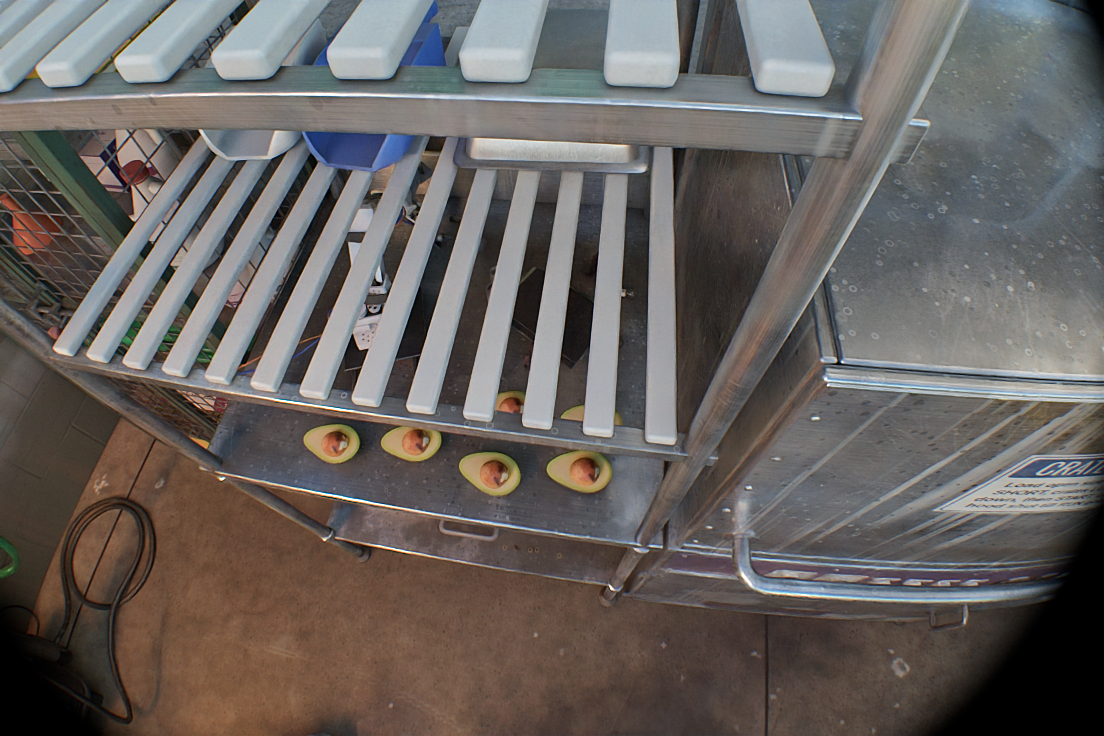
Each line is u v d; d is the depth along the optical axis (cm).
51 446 165.4
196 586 158.6
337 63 21.8
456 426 51.8
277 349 56.6
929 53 16.3
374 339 56.5
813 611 119.3
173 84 24.0
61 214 76.5
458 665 143.0
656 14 21.3
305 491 89.8
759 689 132.9
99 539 168.1
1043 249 39.0
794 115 19.6
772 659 137.1
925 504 51.3
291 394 54.9
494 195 127.1
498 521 84.7
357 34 22.1
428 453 89.3
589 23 79.5
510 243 63.1
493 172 70.8
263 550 164.9
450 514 85.9
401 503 87.5
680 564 88.5
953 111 49.8
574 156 69.4
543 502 86.0
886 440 40.3
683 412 87.3
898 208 42.7
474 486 88.4
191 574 160.9
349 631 149.7
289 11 24.1
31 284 96.8
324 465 92.2
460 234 64.6
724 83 20.7
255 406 99.8
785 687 132.4
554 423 51.1
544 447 91.5
